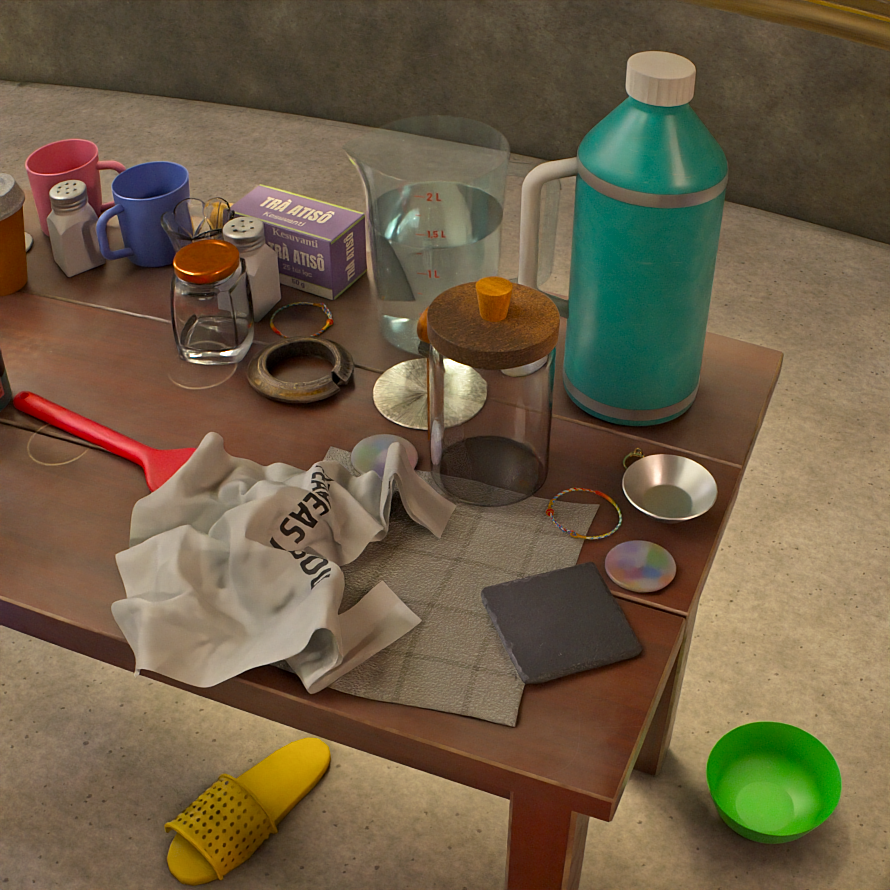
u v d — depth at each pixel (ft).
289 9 8.696
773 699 5.909
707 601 6.282
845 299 7.944
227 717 5.796
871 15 3.521
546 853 3.608
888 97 7.623
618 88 8.318
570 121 8.636
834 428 7.127
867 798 5.565
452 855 5.370
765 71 7.831
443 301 3.486
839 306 7.891
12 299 4.403
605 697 3.320
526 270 3.760
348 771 5.627
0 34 9.632
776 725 5.522
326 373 4.120
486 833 5.441
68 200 4.282
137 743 5.694
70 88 9.800
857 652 6.093
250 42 9.008
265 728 5.762
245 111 9.416
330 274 4.293
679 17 7.772
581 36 8.125
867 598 6.315
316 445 3.901
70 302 4.382
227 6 8.831
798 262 8.193
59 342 4.233
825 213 8.420
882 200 8.177
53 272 4.513
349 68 8.913
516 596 3.488
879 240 8.402
